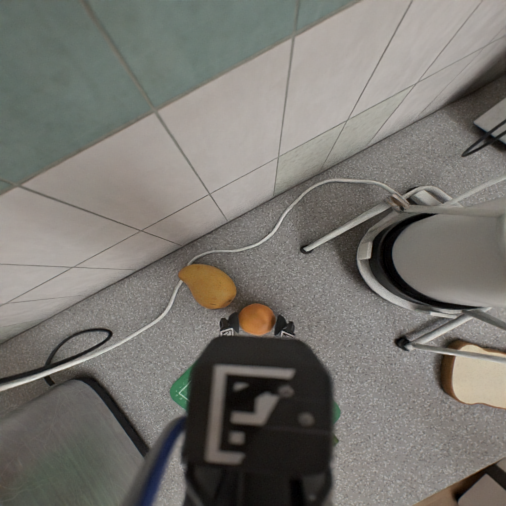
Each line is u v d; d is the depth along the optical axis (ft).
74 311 1.046
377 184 0.944
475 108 1.021
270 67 0.372
